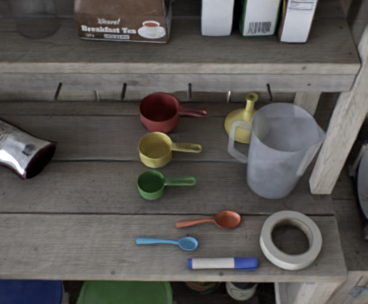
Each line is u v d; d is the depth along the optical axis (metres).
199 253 0.946
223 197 1.026
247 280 0.933
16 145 1.038
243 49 0.750
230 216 0.994
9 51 0.751
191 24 0.789
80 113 1.179
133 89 0.780
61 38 0.769
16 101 1.218
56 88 0.781
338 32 0.774
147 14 0.716
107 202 1.020
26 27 0.787
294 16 0.715
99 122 1.159
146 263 0.934
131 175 1.063
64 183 1.051
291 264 0.905
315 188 1.009
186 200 1.022
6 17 0.809
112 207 1.013
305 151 1.101
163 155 1.089
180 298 1.746
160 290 1.482
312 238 0.936
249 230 0.977
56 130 1.145
